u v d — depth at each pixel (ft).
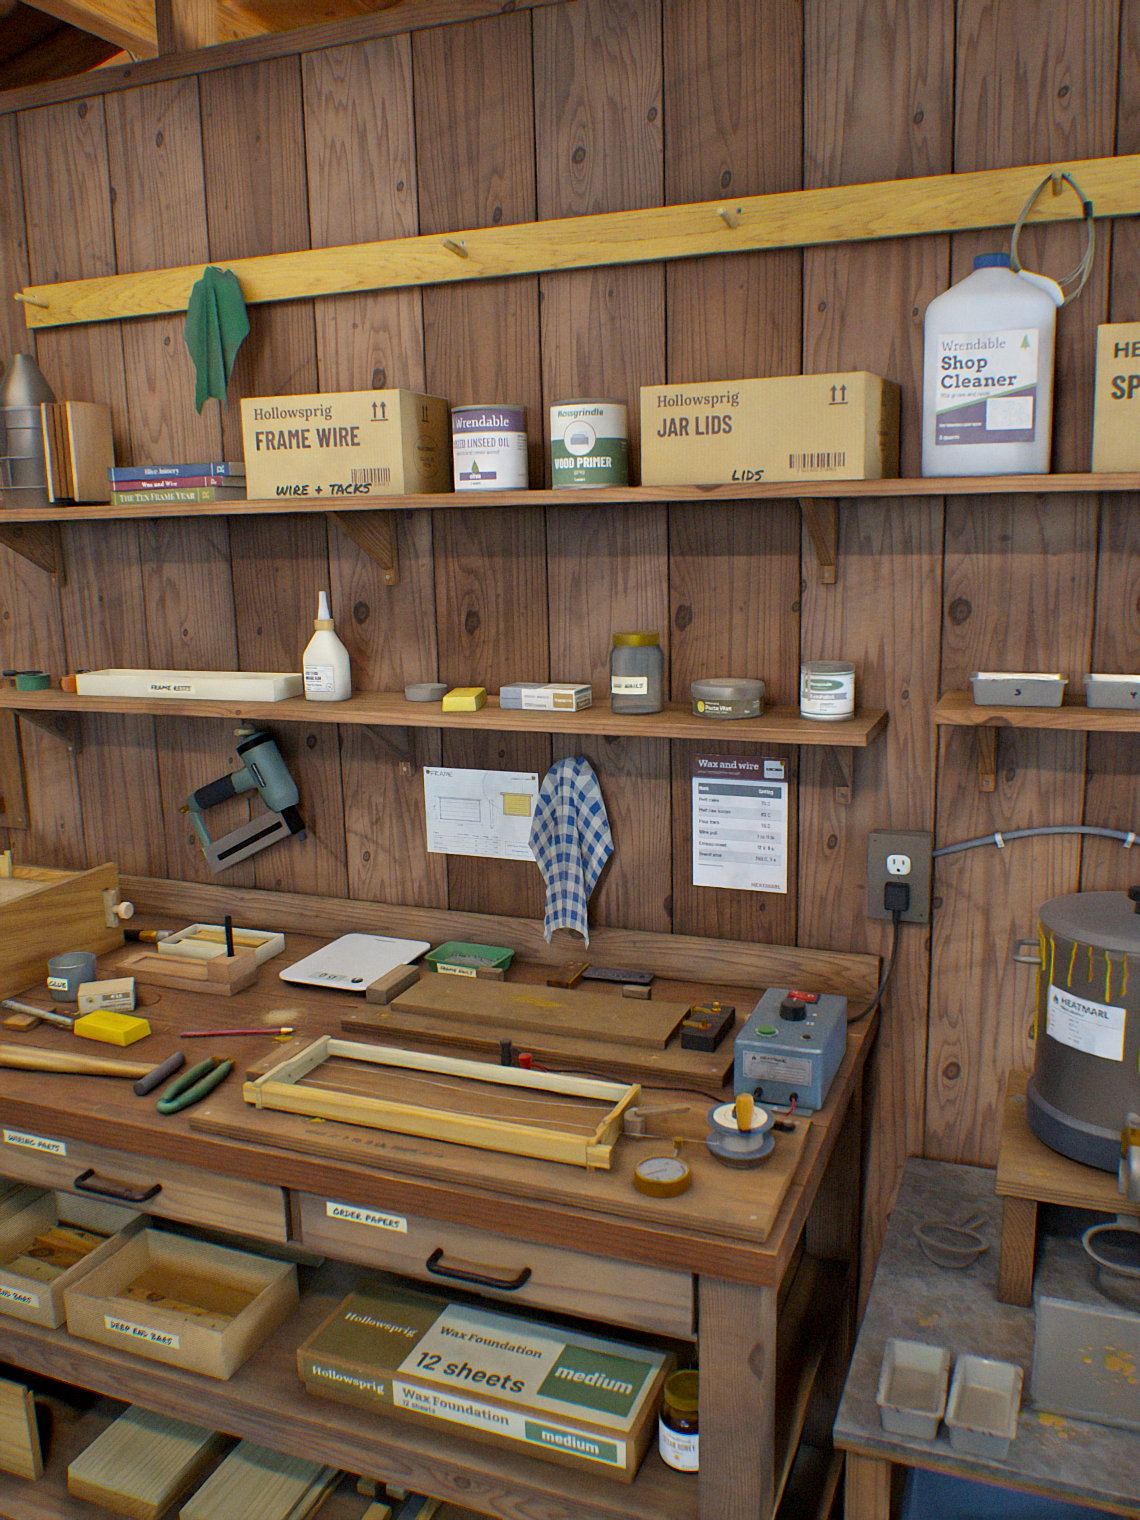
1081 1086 4.878
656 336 5.942
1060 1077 4.965
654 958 6.438
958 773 5.793
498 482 5.852
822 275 5.606
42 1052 5.512
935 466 5.079
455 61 6.057
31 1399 6.185
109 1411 6.735
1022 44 5.129
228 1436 6.445
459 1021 5.817
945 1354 4.499
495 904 6.864
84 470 6.815
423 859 6.985
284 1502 5.920
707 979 6.347
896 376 5.569
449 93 6.099
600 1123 4.571
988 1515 5.512
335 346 6.595
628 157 5.832
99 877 6.948
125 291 6.957
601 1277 4.373
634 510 6.146
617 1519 4.598
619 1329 5.636
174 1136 4.925
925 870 5.802
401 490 5.908
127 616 7.454
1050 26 5.077
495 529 6.445
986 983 5.926
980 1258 5.271
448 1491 4.893
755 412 5.156
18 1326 5.732
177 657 7.370
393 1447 4.949
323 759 7.113
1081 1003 4.830
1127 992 4.699
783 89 5.517
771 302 5.713
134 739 7.610
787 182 5.586
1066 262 5.224
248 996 6.340
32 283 7.266
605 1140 4.542
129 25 9.253
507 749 6.657
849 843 6.051
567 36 5.831
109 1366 5.499
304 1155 4.731
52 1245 6.273
